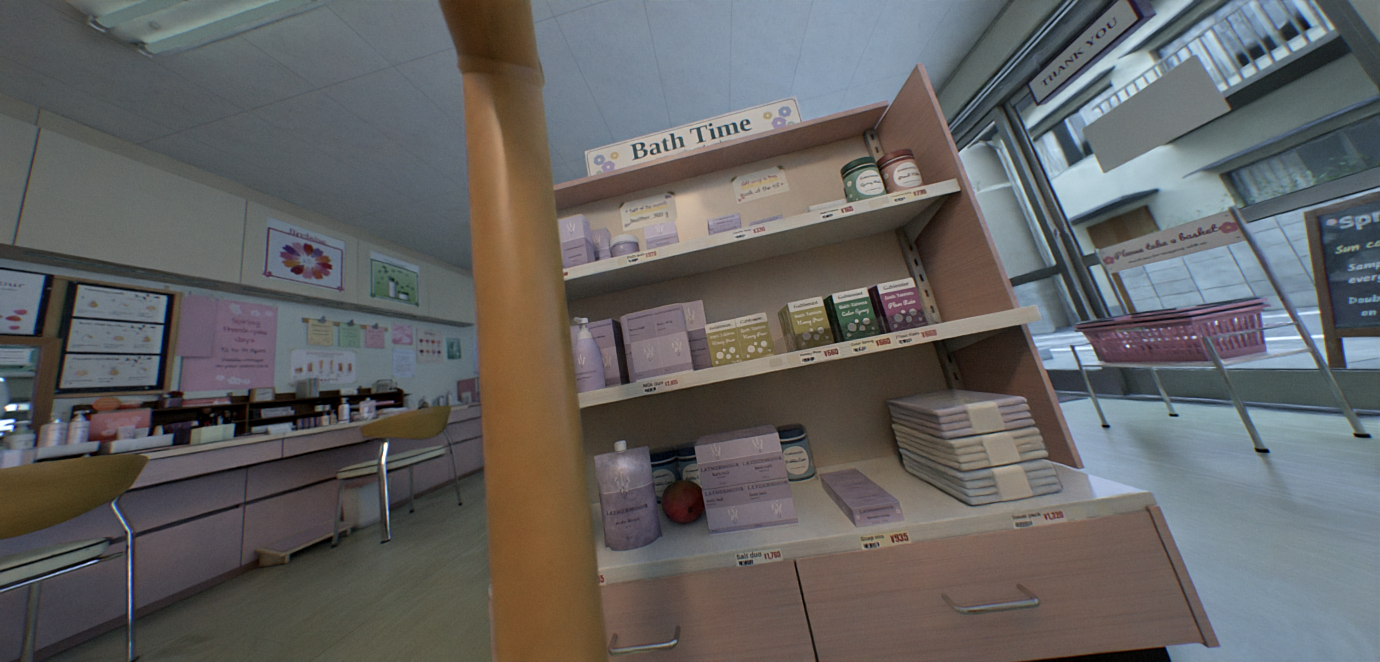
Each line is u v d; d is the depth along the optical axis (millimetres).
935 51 2061
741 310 952
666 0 1498
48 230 1392
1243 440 1069
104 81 1395
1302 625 503
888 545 519
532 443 236
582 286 900
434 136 1975
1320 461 886
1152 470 998
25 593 1143
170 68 1394
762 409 898
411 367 3073
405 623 955
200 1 1182
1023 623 478
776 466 614
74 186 1472
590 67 1739
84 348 1502
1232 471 917
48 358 1404
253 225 2042
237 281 1921
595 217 1065
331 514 2015
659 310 753
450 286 3510
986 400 581
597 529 739
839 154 996
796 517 594
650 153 1082
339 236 2522
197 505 1536
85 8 1160
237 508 1653
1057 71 1638
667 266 871
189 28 1253
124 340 1607
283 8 1225
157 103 1516
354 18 1346
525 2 274
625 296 1005
